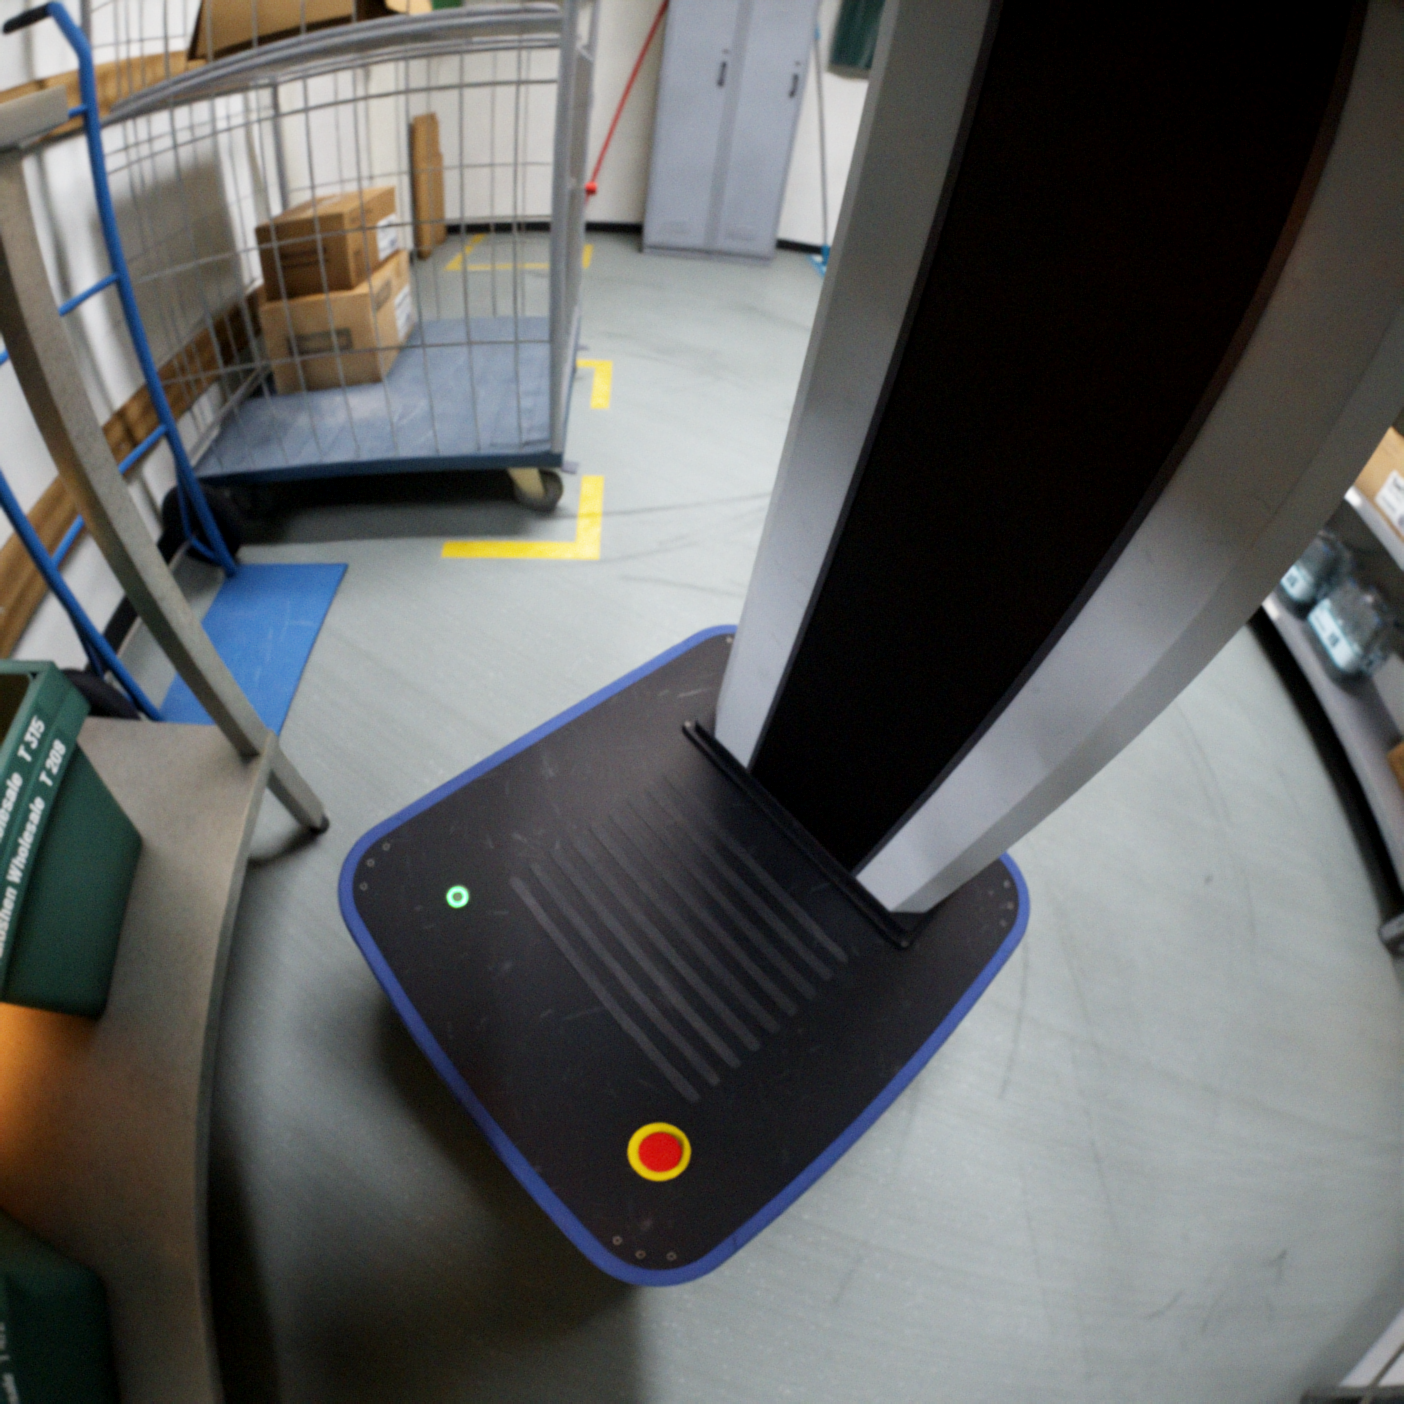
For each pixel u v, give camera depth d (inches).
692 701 26.02
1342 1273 12.42
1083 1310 17.11
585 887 20.70
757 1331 17.90
